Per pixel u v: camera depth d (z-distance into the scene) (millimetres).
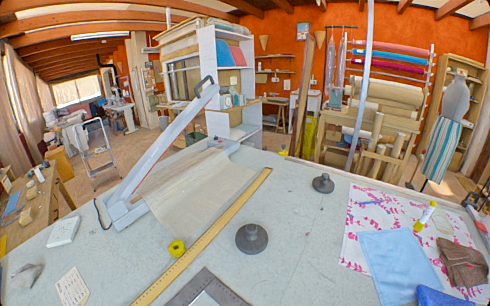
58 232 340
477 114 1238
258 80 3792
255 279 307
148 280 293
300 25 2851
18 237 322
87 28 1987
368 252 319
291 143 1875
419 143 2267
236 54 1965
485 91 1086
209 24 1466
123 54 3848
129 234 400
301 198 523
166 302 256
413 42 1782
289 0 2484
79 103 5773
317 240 379
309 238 387
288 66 3387
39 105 2356
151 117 4161
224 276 315
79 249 324
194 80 2446
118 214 392
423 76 1883
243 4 2553
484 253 168
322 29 2659
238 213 482
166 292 275
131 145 3346
